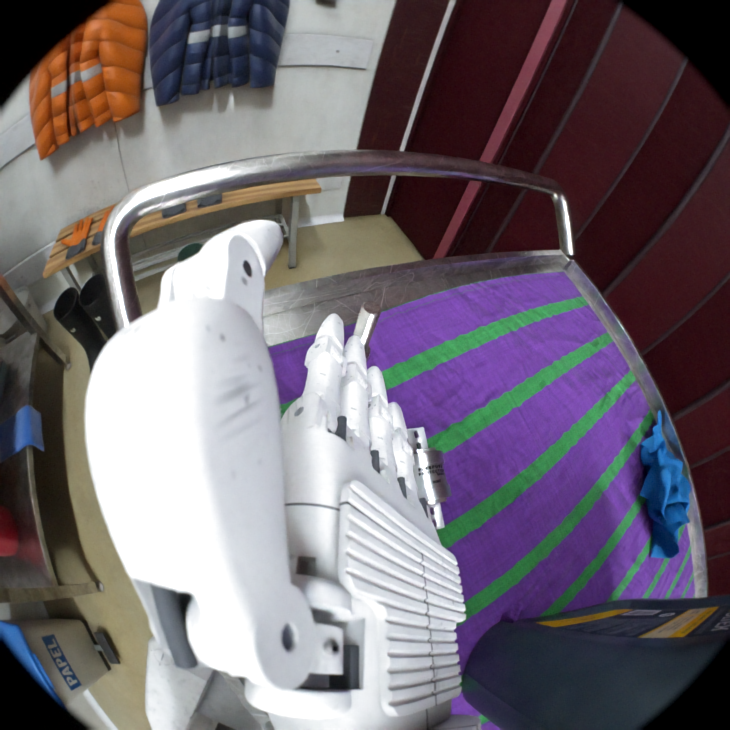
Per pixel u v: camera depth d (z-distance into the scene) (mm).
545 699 60
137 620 585
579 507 208
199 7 274
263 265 53
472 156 1037
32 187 493
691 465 537
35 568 342
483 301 293
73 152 541
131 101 490
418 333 256
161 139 780
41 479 681
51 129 330
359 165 209
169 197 158
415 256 1623
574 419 250
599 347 312
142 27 252
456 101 940
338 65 800
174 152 869
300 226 1569
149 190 147
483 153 964
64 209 714
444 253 1427
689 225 377
